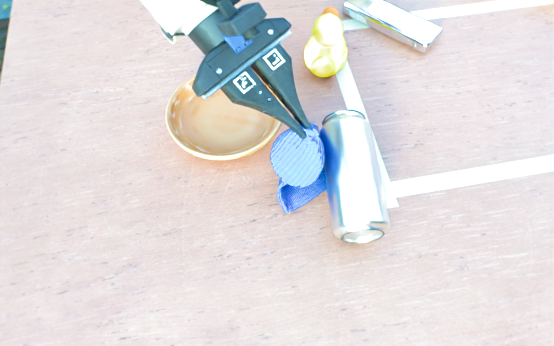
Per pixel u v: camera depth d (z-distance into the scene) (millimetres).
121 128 645
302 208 581
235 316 516
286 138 547
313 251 553
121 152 626
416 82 678
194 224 572
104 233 568
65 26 748
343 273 539
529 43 715
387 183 596
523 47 710
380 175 553
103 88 682
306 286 532
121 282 537
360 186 522
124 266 546
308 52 665
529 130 634
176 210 582
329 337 503
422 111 652
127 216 578
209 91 490
